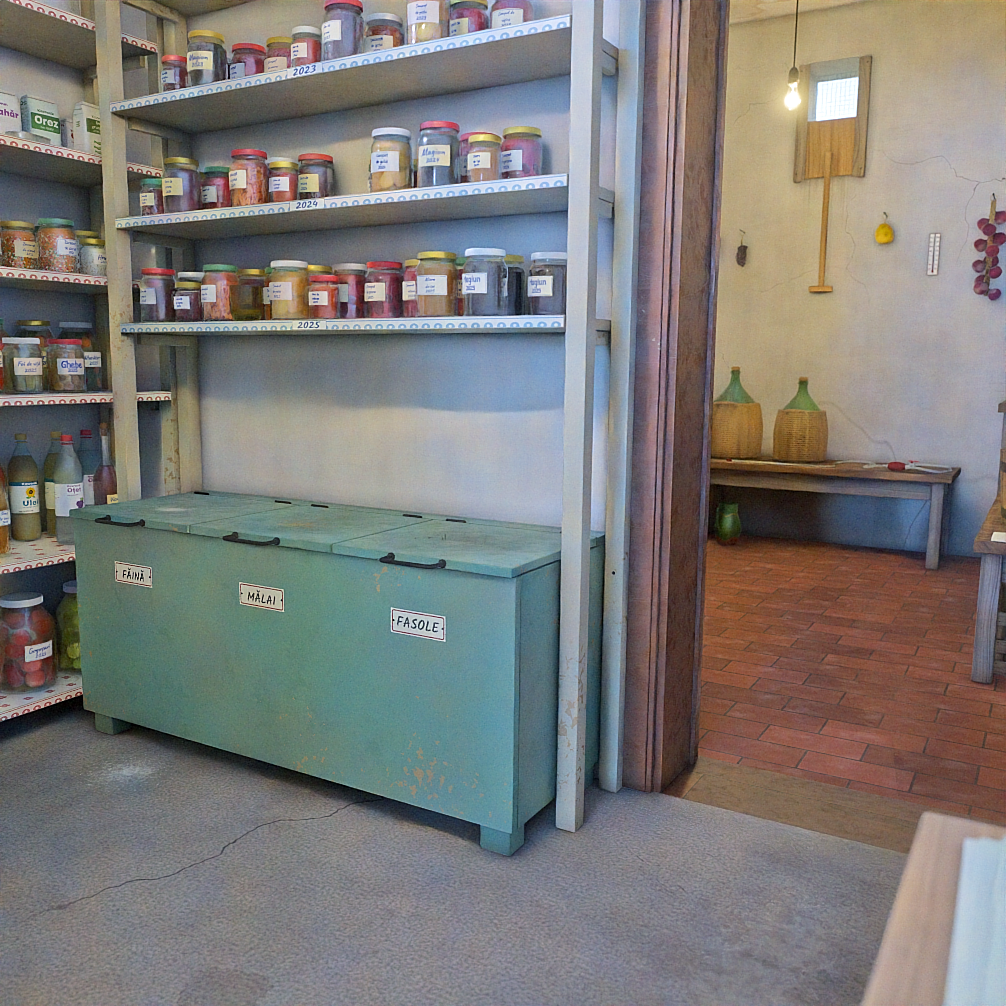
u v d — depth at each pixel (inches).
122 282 96.93
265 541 78.70
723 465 195.89
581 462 72.77
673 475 80.40
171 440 106.83
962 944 21.21
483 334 87.85
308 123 95.09
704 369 85.12
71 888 68.35
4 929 63.37
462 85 83.78
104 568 92.38
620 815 80.18
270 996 56.92
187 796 82.92
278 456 102.43
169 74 91.87
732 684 113.30
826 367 200.62
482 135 75.56
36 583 107.52
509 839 73.07
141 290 96.55
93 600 93.82
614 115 79.05
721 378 212.15
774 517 209.90
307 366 98.90
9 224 97.14
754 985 58.34
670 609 82.52
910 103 186.79
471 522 87.89
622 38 75.85
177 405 106.91
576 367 72.04
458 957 60.84
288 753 82.77
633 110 76.09
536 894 68.14
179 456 107.74
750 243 205.49
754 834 77.11
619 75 76.33
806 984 58.48
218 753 92.05
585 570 74.66
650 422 79.84
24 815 79.20
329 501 99.57
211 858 72.65
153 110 93.17
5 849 73.69
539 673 73.62
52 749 92.62
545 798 76.39
